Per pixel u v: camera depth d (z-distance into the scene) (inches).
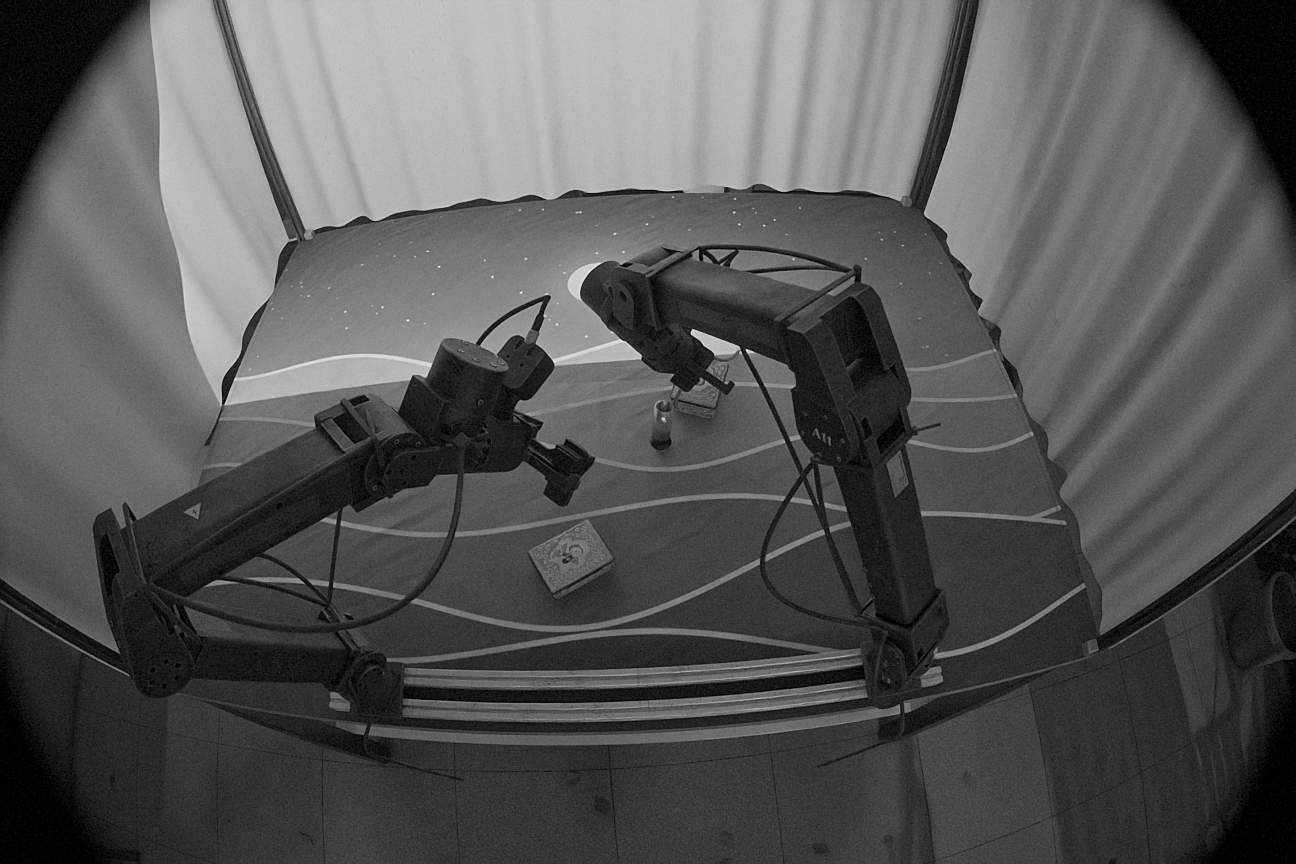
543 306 21.52
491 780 54.27
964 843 48.68
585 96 40.18
